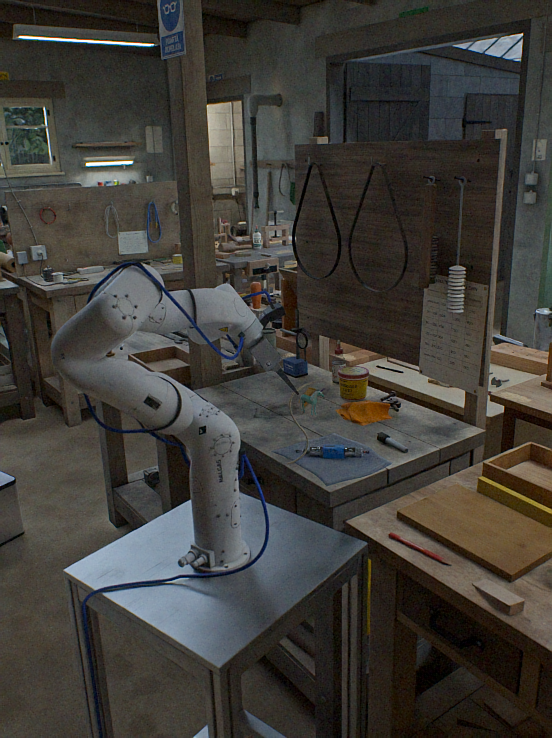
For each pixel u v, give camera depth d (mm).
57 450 3798
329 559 1346
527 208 4488
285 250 4951
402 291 1937
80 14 6406
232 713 1128
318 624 1762
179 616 1195
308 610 1262
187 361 2455
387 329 2020
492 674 1285
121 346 2696
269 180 6724
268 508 1541
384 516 1516
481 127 7062
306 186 2153
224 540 1306
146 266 1209
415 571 1342
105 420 2843
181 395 1209
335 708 1792
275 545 1398
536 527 1423
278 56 6258
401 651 1539
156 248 4713
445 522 1451
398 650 1532
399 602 1474
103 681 1423
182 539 1430
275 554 1368
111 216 4470
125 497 2856
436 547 1395
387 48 5182
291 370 2285
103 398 1141
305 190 2161
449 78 6655
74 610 1360
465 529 1423
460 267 1708
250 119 6260
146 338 2844
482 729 1658
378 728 1633
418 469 1693
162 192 4640
